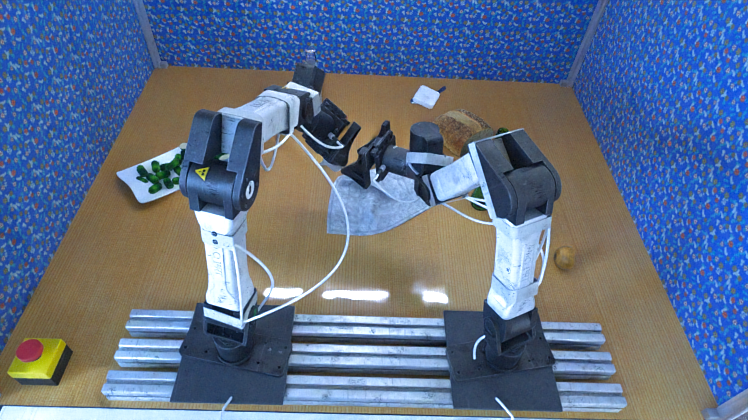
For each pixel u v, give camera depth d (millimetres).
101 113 1271
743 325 884
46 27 1036
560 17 1471
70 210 1148
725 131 945
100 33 1252
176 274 1074
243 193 664
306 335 963
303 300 1046
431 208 1240
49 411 874
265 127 740
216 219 692
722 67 959
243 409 890
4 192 930
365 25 1495
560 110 1545
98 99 1254
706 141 995
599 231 1217
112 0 1306
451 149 1374
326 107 1033
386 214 1206
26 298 1004
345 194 1252
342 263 1115
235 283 770
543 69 1605
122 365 924
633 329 1038
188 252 1114
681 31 1086
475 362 912
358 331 960
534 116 1517
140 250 1111
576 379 959
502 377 906
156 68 1590
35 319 987
